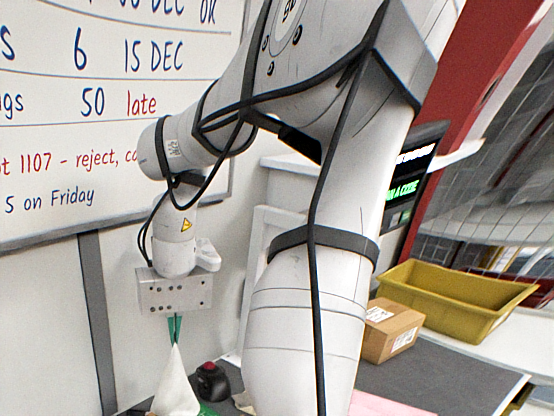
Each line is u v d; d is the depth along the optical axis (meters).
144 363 0.992
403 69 0.279
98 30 0.570
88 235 0.721
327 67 0.277
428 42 0.288
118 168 0.679
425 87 0.292
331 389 0.296
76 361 0.844
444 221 1.728
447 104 0.877
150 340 0.967
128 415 0.942
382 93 0.297
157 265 0.678
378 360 1.118
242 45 0.351
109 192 0.690
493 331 1.383
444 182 1.641
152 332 0.959
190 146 0.473
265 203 1.004
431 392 1.037
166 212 0.610
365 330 1.115
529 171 2.075
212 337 1.137
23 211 0.608
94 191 0.671
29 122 0.556
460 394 1.032
